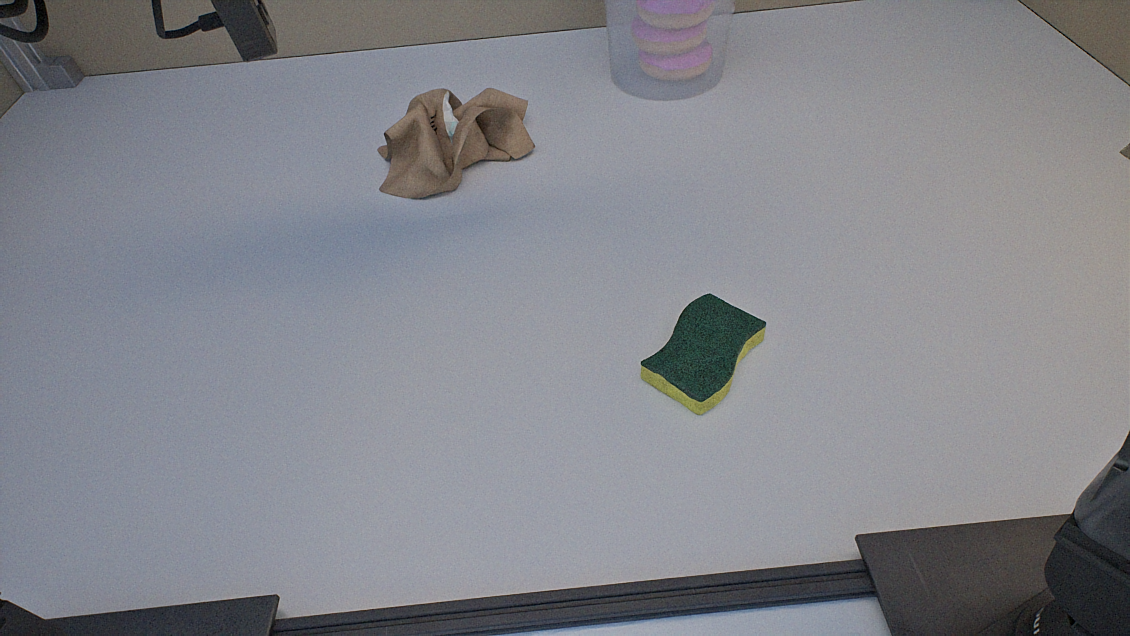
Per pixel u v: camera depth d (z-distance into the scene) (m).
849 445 0.534
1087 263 0.651
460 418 0.576
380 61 1.042
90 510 0.540
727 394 0.575
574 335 0.632
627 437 0.552
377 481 0.540
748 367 0.593
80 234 0.789
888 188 0.749
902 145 0.802
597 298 0.663
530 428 0.564
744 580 0.448
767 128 0.846
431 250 0.729
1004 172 0.754
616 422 0.563
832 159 0.793
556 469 0.536
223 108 0.973
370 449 0.561
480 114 0.808
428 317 0.661
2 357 0.662
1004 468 0.512
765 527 0.492
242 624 0.444
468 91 0.961
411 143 0.800
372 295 0.687
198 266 0.736
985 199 0.725
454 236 0.743
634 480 0.525
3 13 0.305
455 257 0.719
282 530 0.516
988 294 0.633
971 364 0.579
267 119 0.943
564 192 0.784
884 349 0.597
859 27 1.013
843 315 0.627
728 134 0.843
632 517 0.504
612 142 0.848
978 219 0.704
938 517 0.489
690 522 0.499
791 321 0.626
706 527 0.495
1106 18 0.881
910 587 0.432
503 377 0.603
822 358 0.594
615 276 0.683
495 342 0.632
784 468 0.524
